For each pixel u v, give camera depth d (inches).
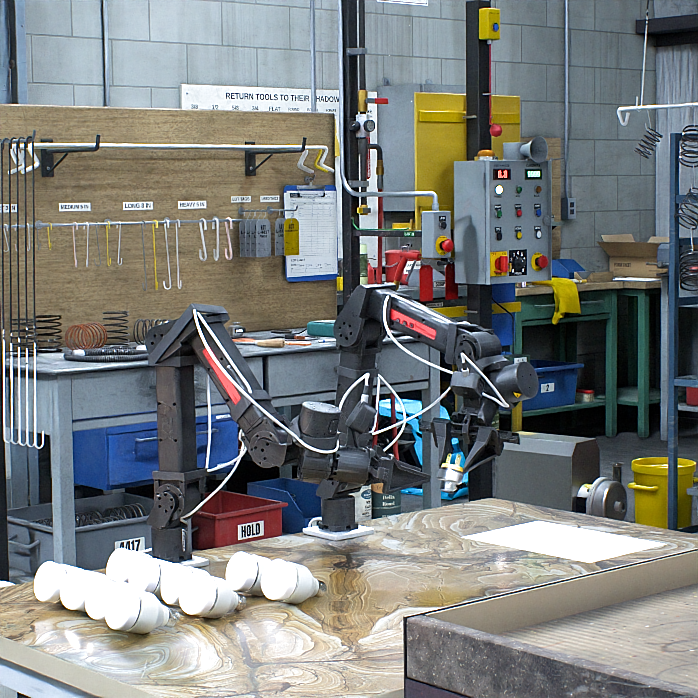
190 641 92.88
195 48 306.05
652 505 240.22
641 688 69.74
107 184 203.11
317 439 104.27
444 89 329.23
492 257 216.96
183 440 109.63
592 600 89.16
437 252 213.60
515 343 340.74
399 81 339.54
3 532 183.86
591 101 378.29
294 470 325.98
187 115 210.22
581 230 378.75
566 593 87.79
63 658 89.82
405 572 108.89
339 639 92.91
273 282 220.89
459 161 218.79
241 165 216.26
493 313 229.85
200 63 306.98
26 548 185.03
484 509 129.83
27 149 188.72
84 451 281.49
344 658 89.14
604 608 89.38
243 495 207.90
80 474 282.92
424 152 219.95
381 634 93.84
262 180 218.65
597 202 381.76
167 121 208.29
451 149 223.15
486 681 76.69
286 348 196.25
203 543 197.88
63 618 98.24
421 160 219.68
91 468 280.25
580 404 357.86
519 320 340.74
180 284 204.75
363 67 222.59
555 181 369.94
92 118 201.16
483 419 108.70
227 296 216.06
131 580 101.82
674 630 84.82
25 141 174.37
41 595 99.98
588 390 362.48
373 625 95.79
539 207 222.41
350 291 226.55
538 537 119.18
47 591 99.63
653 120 393.04
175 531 110.47
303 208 222.46
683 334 392.28
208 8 307.41
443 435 108.88
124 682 85.29
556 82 370.28
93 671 87.47
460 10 349.59
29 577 185.89
